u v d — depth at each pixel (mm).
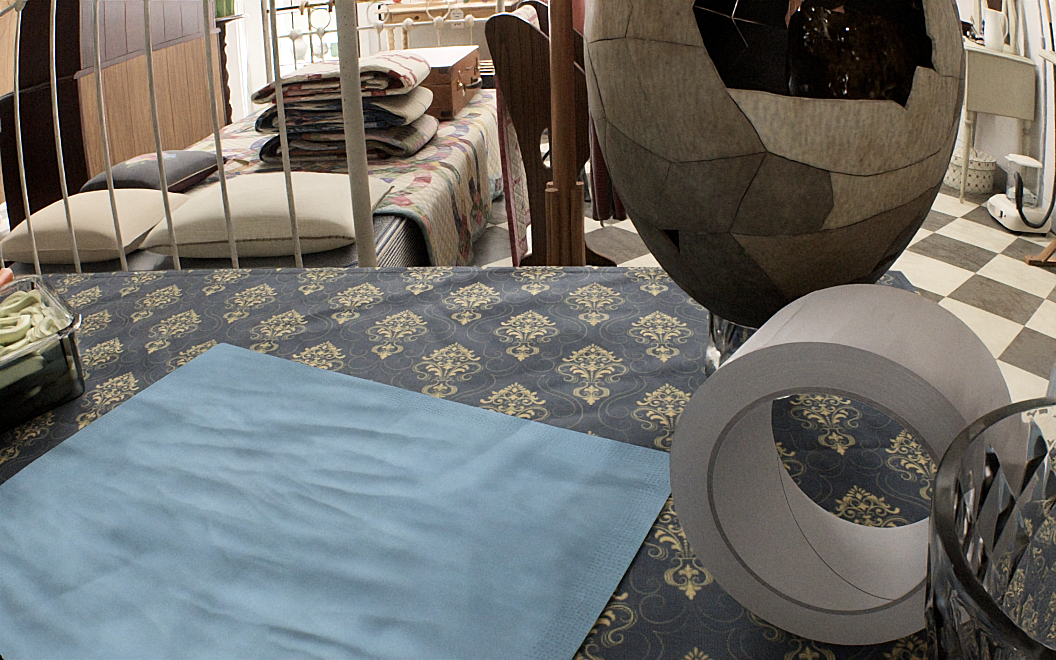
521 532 303
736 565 251
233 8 3342
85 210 1402
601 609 263
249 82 5280
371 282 540
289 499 323
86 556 280
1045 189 3036
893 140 272
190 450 355
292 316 494
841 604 234
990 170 3381
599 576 278
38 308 431
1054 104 2639
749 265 316
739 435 255
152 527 302
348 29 1100
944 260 2634
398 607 266
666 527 303
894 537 256
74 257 1304
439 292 520
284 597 269
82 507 310
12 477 326
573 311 486
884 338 205
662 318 473
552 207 1464
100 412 389
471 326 472
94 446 356
